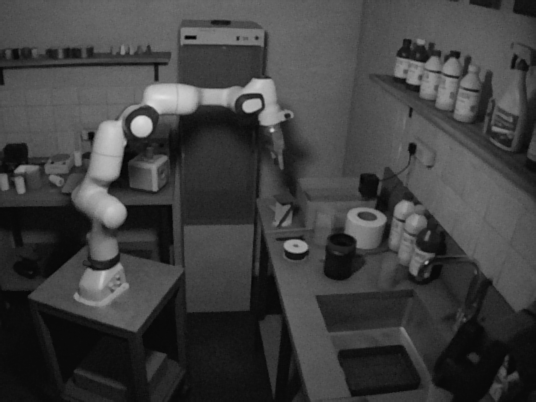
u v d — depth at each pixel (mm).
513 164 1073
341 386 1218
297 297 1554
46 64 2195
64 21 2291
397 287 1625
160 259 2760
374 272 1702
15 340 2465
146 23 2360
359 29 2516
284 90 2628
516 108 1104
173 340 2586
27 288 2429
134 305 1680
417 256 1609
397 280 1663
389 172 2139
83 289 1660
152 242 2919
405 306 1655
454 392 769
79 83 2453
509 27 1258
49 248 2782
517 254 1262
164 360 2046
